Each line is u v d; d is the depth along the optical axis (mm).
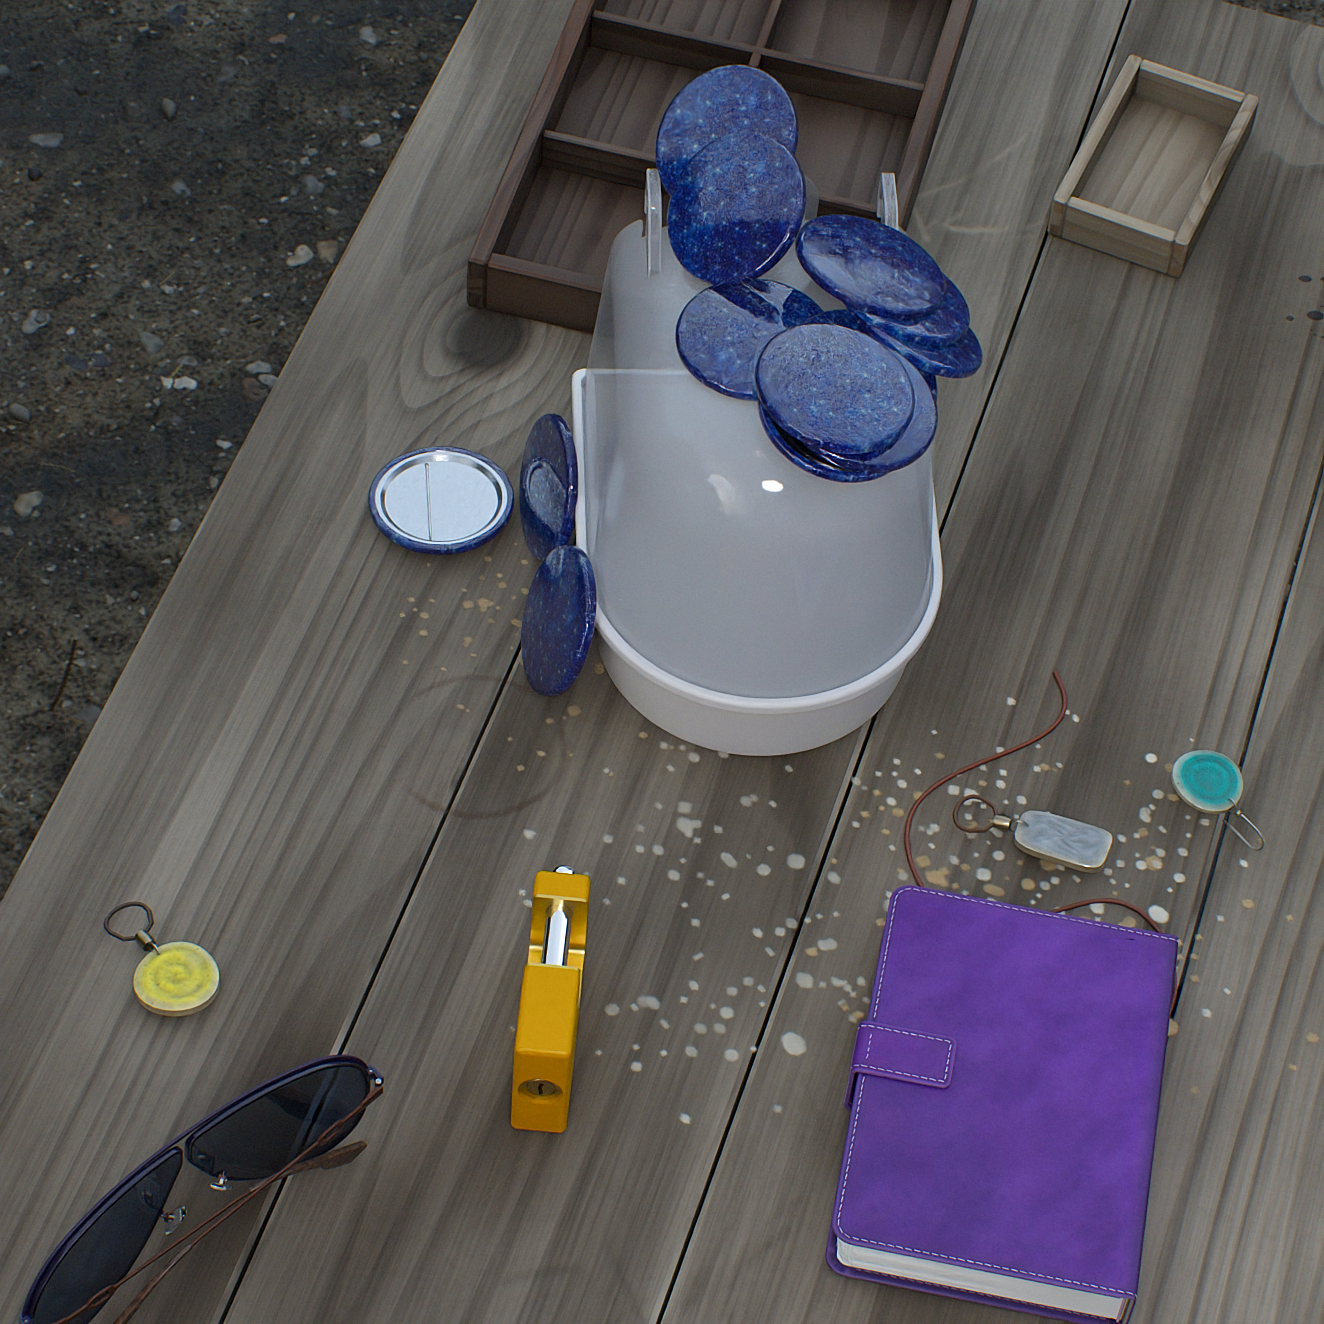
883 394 1273
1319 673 1421
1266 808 1379
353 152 2651
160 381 2502
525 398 1484
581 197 1550
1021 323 1527
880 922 1335
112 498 2435
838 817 1375
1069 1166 1247
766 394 1262
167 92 2678
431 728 1378
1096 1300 1229
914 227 1558
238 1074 1279
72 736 2312
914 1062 1266
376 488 1440
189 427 2478
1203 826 1372
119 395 2492
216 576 1417
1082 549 1453
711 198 1323
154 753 1362
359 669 1393
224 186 2622
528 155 1531
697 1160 1269
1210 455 1488
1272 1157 1284
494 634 1407
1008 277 1543
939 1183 1239
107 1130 1262
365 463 1457
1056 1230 1231
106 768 1357
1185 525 1464
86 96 2670
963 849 1358
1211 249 1561
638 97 1590
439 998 1304
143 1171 1184
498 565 1429
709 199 1324
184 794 1352
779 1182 1266
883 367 1281
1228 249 1562
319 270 2576
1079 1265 1223
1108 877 1355
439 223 1542
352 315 1506
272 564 1422
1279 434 1497
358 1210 1249
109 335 2526
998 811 1370
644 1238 1249
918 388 1287
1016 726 1396
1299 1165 1283
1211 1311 1245
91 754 1360
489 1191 1256
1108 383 1509
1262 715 1406
